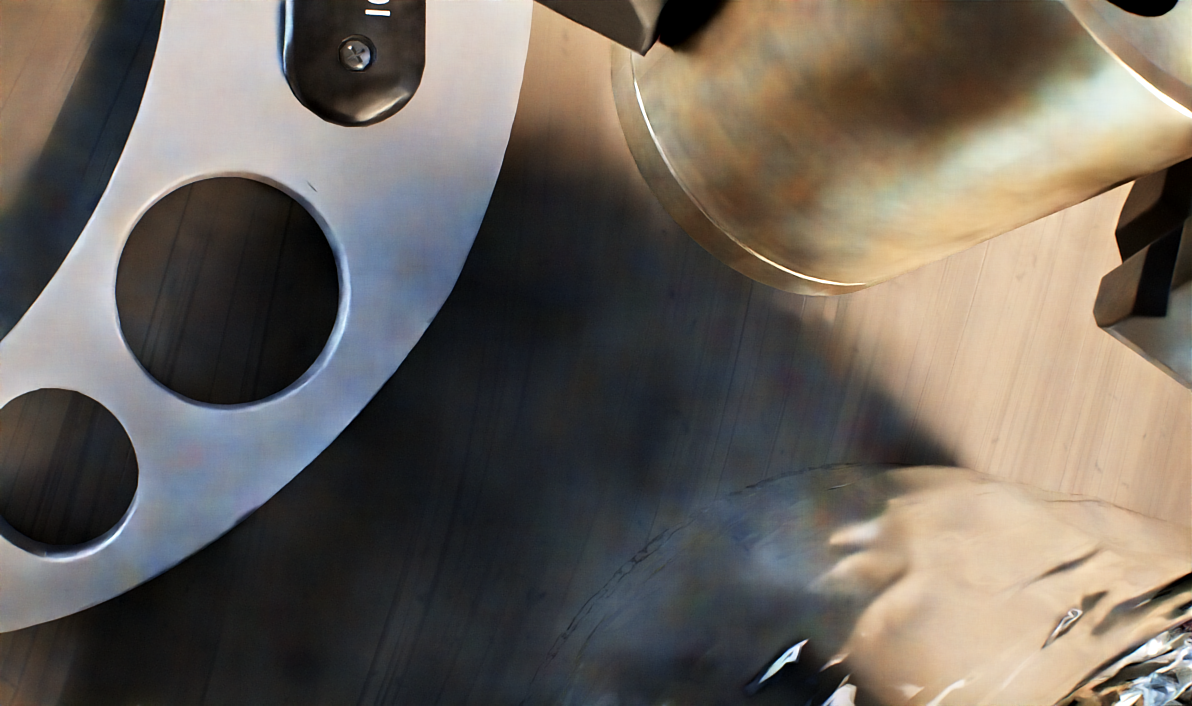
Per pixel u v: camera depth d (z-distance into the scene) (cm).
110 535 12.4
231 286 13.9
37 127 12.7
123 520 12.5
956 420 18.8
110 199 11.9
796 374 17.3
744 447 17.1
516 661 15.9
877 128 6.1
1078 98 5.0
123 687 13.7
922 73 5.5
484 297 15.3
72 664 13.4
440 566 15.3
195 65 12.2
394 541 15.1
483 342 15.3
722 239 8.0
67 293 11.8
